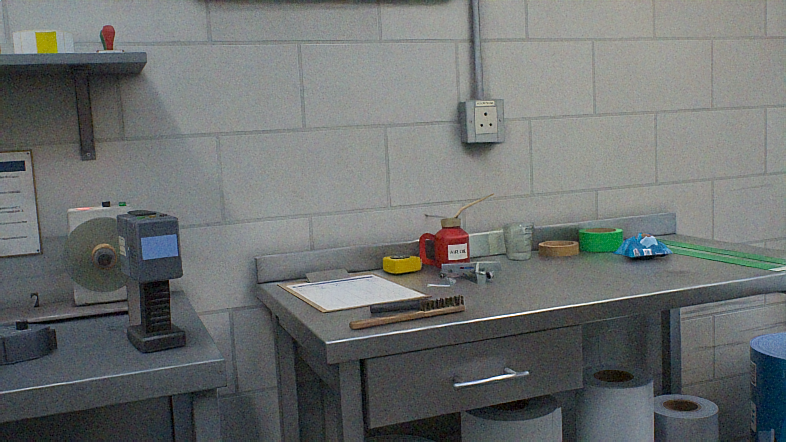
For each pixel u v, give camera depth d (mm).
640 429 1789
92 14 1624
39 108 1603
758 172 2311
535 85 2015
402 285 1645
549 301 1444
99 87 1641
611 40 2087
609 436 1790
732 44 2235
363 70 1846
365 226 1881
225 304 1776
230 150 1750
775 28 2287
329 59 1814
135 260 1204
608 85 2096
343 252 1830
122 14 1645
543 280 1637
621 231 1955
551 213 2066
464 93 1945
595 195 2111
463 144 1956
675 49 2164
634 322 2196
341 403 1290
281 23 1766
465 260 1826
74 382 1108
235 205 1765
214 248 1756
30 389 1087
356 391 1297
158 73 1681
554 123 2046
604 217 2128
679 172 2206
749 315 2347
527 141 2021
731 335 2329
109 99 1650
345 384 1289
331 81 1820
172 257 1215
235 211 1766
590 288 1537
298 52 1786
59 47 1467
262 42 1755
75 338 1352
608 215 2132
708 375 2310
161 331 1262
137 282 1353
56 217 1633
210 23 1711
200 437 1219
